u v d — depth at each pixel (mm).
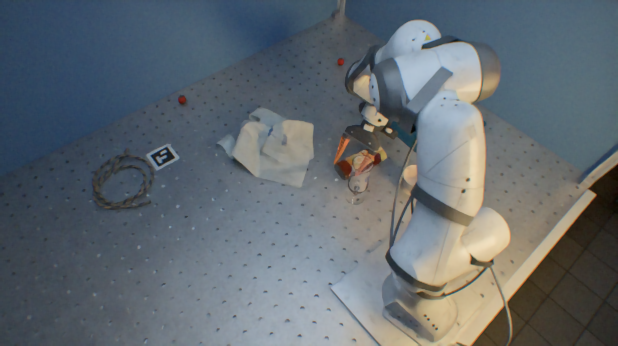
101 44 1114
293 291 992
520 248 1081
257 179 1197
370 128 1110
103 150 1248
